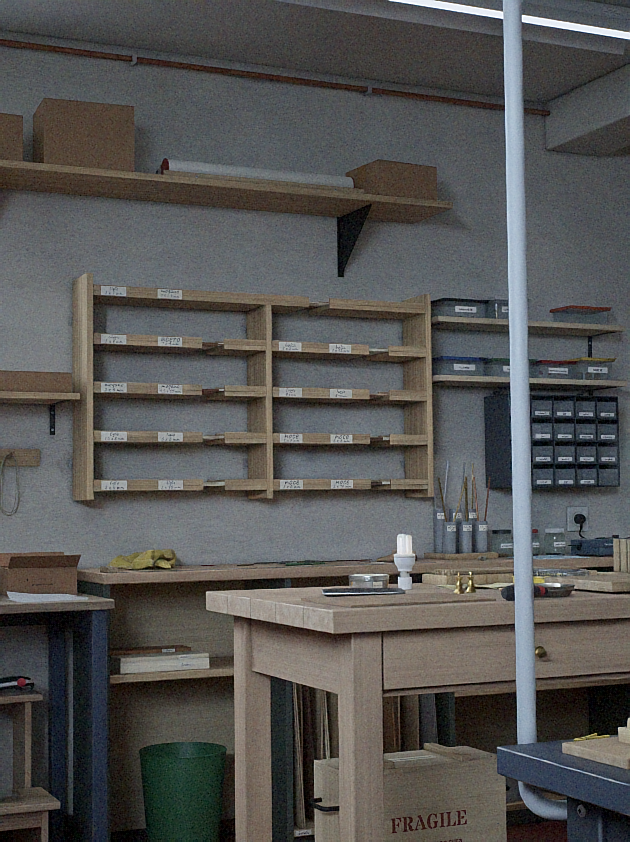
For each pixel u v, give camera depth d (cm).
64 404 405.1
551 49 426.3
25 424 400.0
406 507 451.0
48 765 395.1
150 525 414.0
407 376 450.1
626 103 440.8
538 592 254.8
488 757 289.4
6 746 392.3
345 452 442.8
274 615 256.6
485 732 457.2
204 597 418.6
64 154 387.4
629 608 259.7
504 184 474.4
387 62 437.1
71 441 405.4
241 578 388.9
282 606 253.3
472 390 464.1
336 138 448.1
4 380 379.8
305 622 244.0
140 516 412.9
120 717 405.5
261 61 434.8
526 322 141.6
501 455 455.1
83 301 396.3
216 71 427.8
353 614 235.5
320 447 439.2
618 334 491.0
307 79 440.8
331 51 425.9
